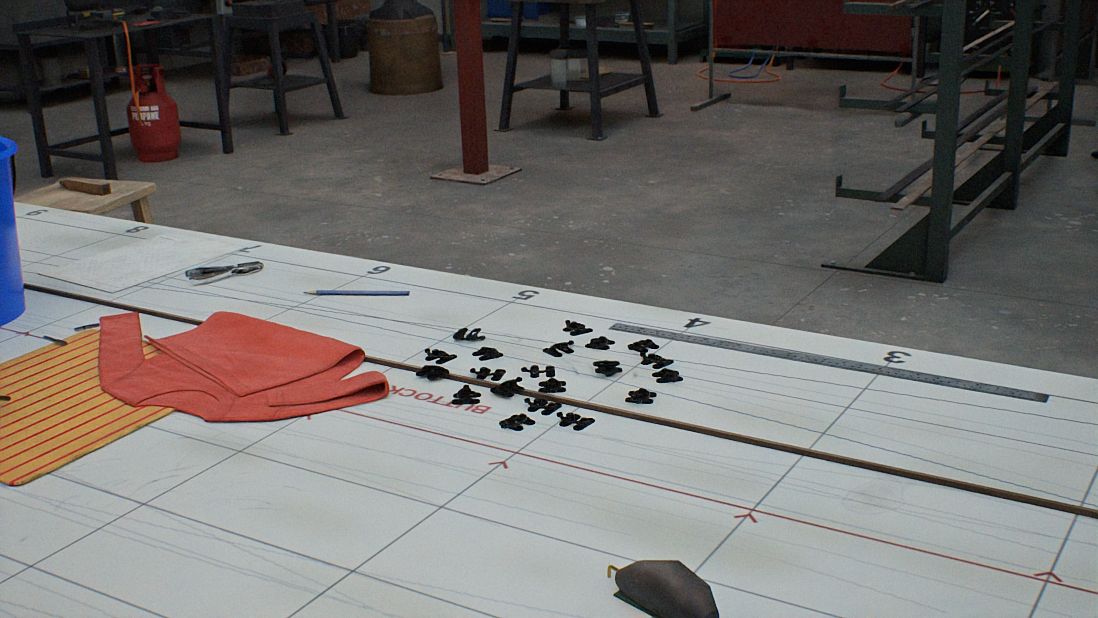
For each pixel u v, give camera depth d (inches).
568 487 56.76
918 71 324.70
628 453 59.72
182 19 256.98
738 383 66.95
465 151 242.83
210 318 77.28
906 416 62.43
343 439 62.25
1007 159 207.07
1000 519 52.78
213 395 67.14
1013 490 55.06
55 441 62.63
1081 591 47.60
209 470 59.61
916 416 62.39
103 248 94.66
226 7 340.39
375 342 74.45
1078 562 49.48
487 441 61.47
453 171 246.39
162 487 58.16
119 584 50.47
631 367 69.52
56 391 68.58
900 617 46.44
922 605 47.11
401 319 77.97
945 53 166.83
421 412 64.92
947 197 172.40
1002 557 50.02
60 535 54.33
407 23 323.58
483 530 53.45
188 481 58.63
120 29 245.14
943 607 46.94
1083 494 54.51
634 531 52.93
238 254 92.00
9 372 71.41
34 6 317.31
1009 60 202.69
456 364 70.82
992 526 52.27
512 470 58.51
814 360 69.40
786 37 288.17
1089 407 62.65
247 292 83.87
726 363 69.57
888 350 70.50
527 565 50.72
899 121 271.35
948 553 50.44
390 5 326.30
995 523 52.49
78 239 97.17
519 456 59.83
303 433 63.07
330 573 50.68
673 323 75.65
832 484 56.15
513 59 277.82
